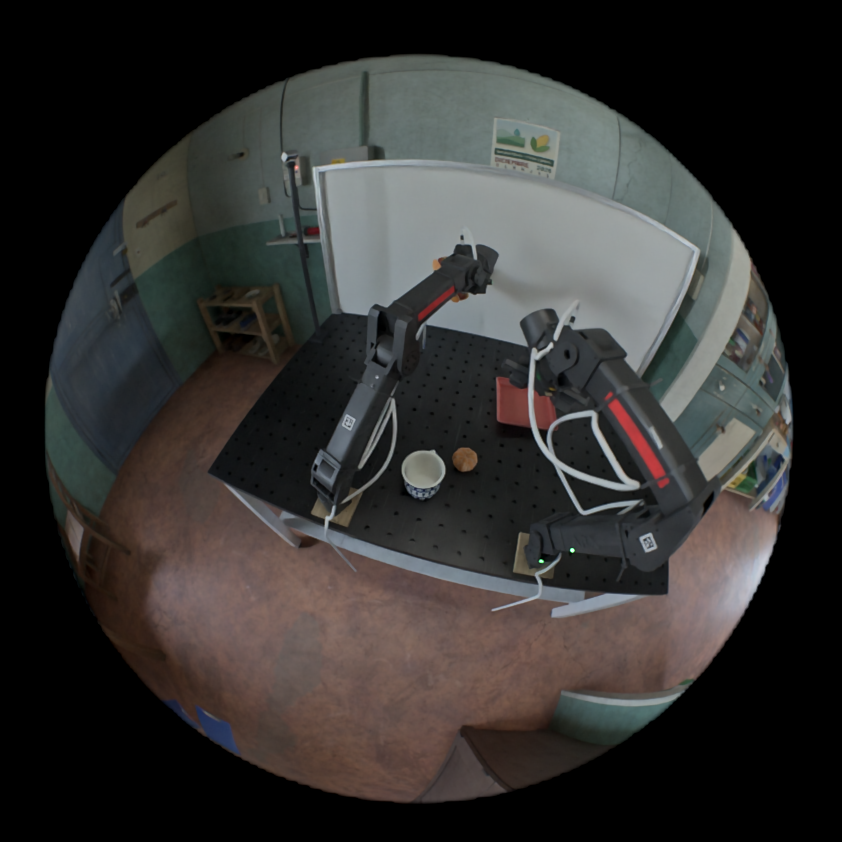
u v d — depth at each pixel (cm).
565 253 74.1
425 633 104.3
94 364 101.1
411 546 60.6
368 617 107.8
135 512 123.1
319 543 127.3
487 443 77.6
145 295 129.2
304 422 80.5
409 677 91.9
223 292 177.2
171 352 172.1
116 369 123.4
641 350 87.8
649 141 40.7
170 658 75.0
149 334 145.5
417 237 84.8
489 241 79.5
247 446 74.8
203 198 124.4
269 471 70.4
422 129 85.3
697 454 119.8
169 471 144.0
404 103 73.6
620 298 77.5
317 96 68.1
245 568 115.9
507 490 69.2
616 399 28.4
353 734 72.1
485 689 87.7
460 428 80.5
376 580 118.3
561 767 23.0
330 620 105.7
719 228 36.1
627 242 62.4
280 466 71.5
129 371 136.1
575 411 85.8
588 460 74.6
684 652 75.6
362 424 53.6
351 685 88.1
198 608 98.7
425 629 105.4
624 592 51.5
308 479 69.6
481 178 64.0
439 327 110.6
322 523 62.9
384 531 62.5
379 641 101.5
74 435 89.4
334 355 98.9
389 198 75.7
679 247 53.5
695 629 83.1
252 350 203.9
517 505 66.7
